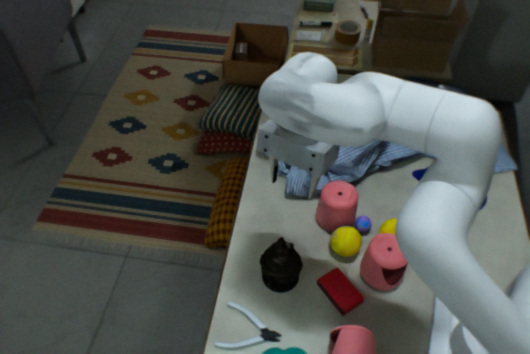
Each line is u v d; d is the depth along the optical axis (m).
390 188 1.086
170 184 2.054
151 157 2.157
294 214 1.042
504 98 2.311
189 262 1.810
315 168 0.701
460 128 0.528
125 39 2.767
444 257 0.534
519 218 1.029
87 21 2.894
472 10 2.022
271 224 1.025
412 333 0.867
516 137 2.220
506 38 2.063
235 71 2.299
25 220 1.944
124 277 1.772
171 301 1.708
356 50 1.862
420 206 0.555
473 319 0.559
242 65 2.265
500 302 0.537
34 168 2.127
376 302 0.907
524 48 2.088
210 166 2.118
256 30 2.484
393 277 0.920
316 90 0.576
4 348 1.605
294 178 1.031
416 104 0.555
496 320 0.543
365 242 0.994
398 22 1.640
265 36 2.504
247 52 2.505
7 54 1.803
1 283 1.761
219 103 2.169
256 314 0.894
